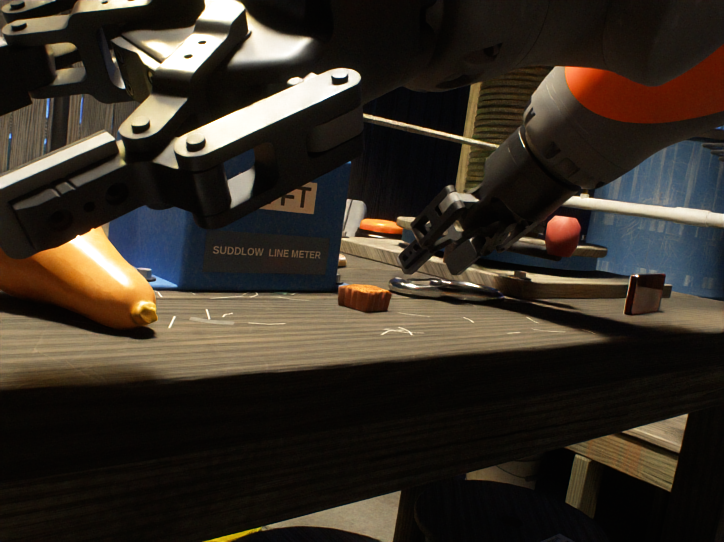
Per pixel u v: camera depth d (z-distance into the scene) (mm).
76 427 269
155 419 291
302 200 530
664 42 276
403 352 394
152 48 220
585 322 603
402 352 394
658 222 2155
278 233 524
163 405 292
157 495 359
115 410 279
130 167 183
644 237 2177
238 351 346
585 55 309
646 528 2065
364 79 243
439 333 464
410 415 398
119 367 293
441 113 4463
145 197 191
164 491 361
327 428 357
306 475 425
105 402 275
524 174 571
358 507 1951
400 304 561
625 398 685
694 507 909
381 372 374
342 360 357
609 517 2108
